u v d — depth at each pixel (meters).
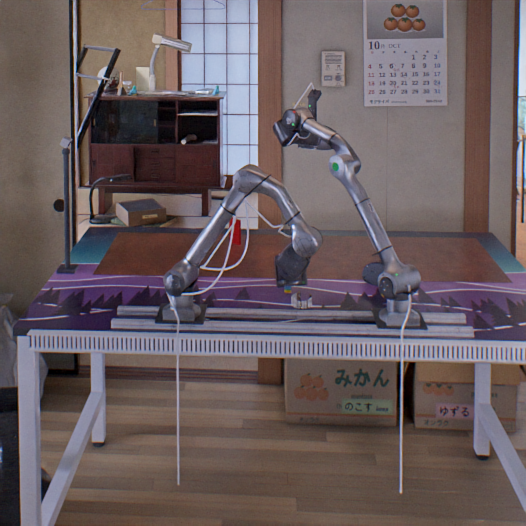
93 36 7.471
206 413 3.505
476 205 3.638
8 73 3.801
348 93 3.667
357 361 3.385
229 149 7.435
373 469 3.090
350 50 3.655
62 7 3.763
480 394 3.133
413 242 3.026
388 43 3.637
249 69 7.362
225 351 2.208
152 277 2.671
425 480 3.020
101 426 3.245
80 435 2.919
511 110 3.601
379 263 2.582
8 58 3.797
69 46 3.771
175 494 2.942
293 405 3.414
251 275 2.683
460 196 3.653
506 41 3.586
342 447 3.240
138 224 6.191
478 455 3.154
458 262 2.802
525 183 6.517
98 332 2.250
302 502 2.893
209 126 6.856
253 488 2.976
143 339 2.222
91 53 7.482
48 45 3.778
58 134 3.799
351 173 2.363
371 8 3.634
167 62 7.392
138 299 2.481
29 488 2.311
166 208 6.809
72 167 3.801
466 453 3.194
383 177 3.676
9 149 3.822
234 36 7.371
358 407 3.396
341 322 2.303
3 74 3.803
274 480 3.024
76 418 3.468
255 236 3.108
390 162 3.670
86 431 2.947
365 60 3.648
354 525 2.768
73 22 3.764
